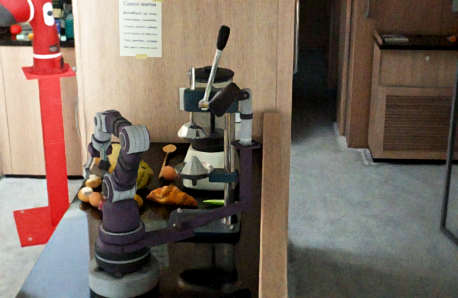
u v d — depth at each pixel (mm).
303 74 7363
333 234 4164
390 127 5034
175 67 2774
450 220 4338
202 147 2404
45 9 3837
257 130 2843
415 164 5152
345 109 5586
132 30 2734
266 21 2707
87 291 1862
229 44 2739
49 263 1992
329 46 6790
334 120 6034
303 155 5299
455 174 4989
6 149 4765
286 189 2913
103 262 1831
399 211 4447
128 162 1703
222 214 1964
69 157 4768
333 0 6654
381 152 5087
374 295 3574
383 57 4894
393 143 5065
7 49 4552
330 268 3811
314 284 3664
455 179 4909
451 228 4242
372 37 5156
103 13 2718
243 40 2732
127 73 2788
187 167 2131
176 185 2483
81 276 1930
